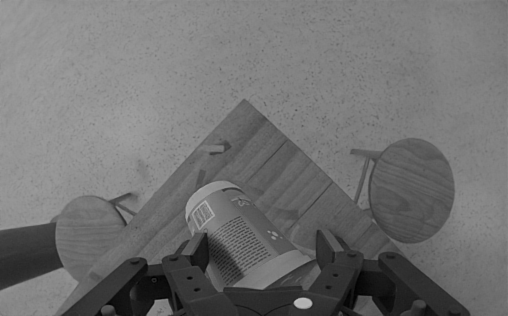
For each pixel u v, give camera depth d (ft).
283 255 0.490
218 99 3.824
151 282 0.361
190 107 3.850
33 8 4.411
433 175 2.075
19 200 4.023
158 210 1.235
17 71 4.273
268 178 1.206
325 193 1.180
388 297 0.330
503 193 3.310
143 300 0.359
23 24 4.397
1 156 4.146
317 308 0.213
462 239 3.346
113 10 4.137
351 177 3.593
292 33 3.816
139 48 4.007
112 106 3.964
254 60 3.828
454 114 3.507
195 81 3.875
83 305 0.243
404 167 2.106
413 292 0.244
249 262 0.477
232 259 0.493
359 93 3.667
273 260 0.476
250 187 1.209
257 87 3.792
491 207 3.323
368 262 0.365
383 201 2.094
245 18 3.896
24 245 2.586
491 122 3.423
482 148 3.416
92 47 4.104
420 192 2.079
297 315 0.206
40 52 4.239
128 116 3.924
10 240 2.402
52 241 3.141
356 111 3.652
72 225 2.311
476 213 3.351
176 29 3.978
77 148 3.968
